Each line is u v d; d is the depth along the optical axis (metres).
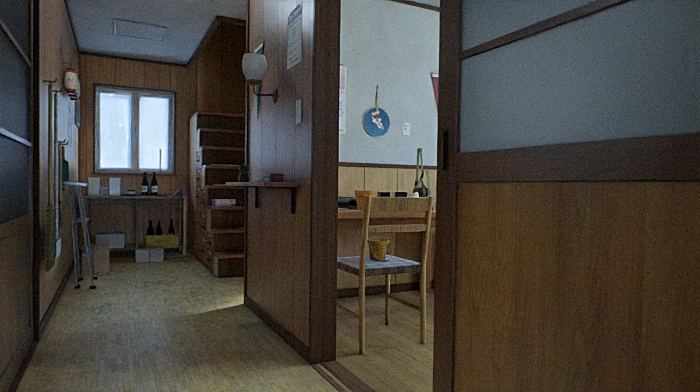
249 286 3.378
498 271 1.224
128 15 4.356
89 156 5.649
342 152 3.681
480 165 1.271
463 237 1.346
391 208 2.480
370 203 2.413
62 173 3.410
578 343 1.013
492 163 1.231
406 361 2.368
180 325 2.919
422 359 2.399
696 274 0.808
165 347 2.521
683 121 0.831
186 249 6.176
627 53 0.922
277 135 2.812
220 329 2.849
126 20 4.490
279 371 2.217
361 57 3.736
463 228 1.346
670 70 0.851
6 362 1.957
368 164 3.779
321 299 2.319
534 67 1.126
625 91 0.926
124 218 5.841
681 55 0.835
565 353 1.042
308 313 2.358
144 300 3.533
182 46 5.308
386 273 2.547
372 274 2.506
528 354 1.134
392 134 3.888
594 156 0.970
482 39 1.285
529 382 1.132
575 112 1.026
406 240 3.980
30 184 2.472
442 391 1.415
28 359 2.313
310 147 2.340
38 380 2.076
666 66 0.857
